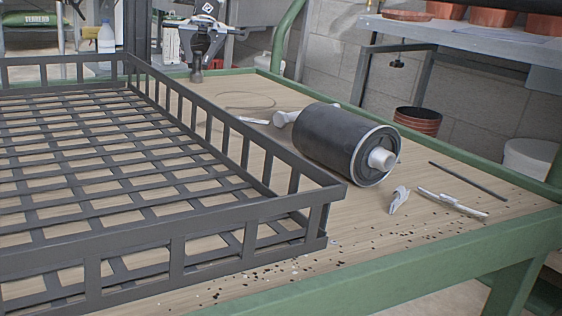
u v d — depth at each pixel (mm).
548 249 512
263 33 3309
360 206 513
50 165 576
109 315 344
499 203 534
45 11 5085
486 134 1948
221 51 3892
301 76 2941
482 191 560
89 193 506
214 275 385
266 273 398
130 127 712
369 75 2479
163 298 363
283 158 482
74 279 380
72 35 5710
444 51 2070
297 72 2927
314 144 580
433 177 591
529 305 1530
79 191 514
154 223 334
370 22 1836
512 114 1843
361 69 1930
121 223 461
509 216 507
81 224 456
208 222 354
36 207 474
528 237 479
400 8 2248
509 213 513
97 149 624
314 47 2843
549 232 495
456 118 2061
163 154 613
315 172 439
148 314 347
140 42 1150
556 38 1471
